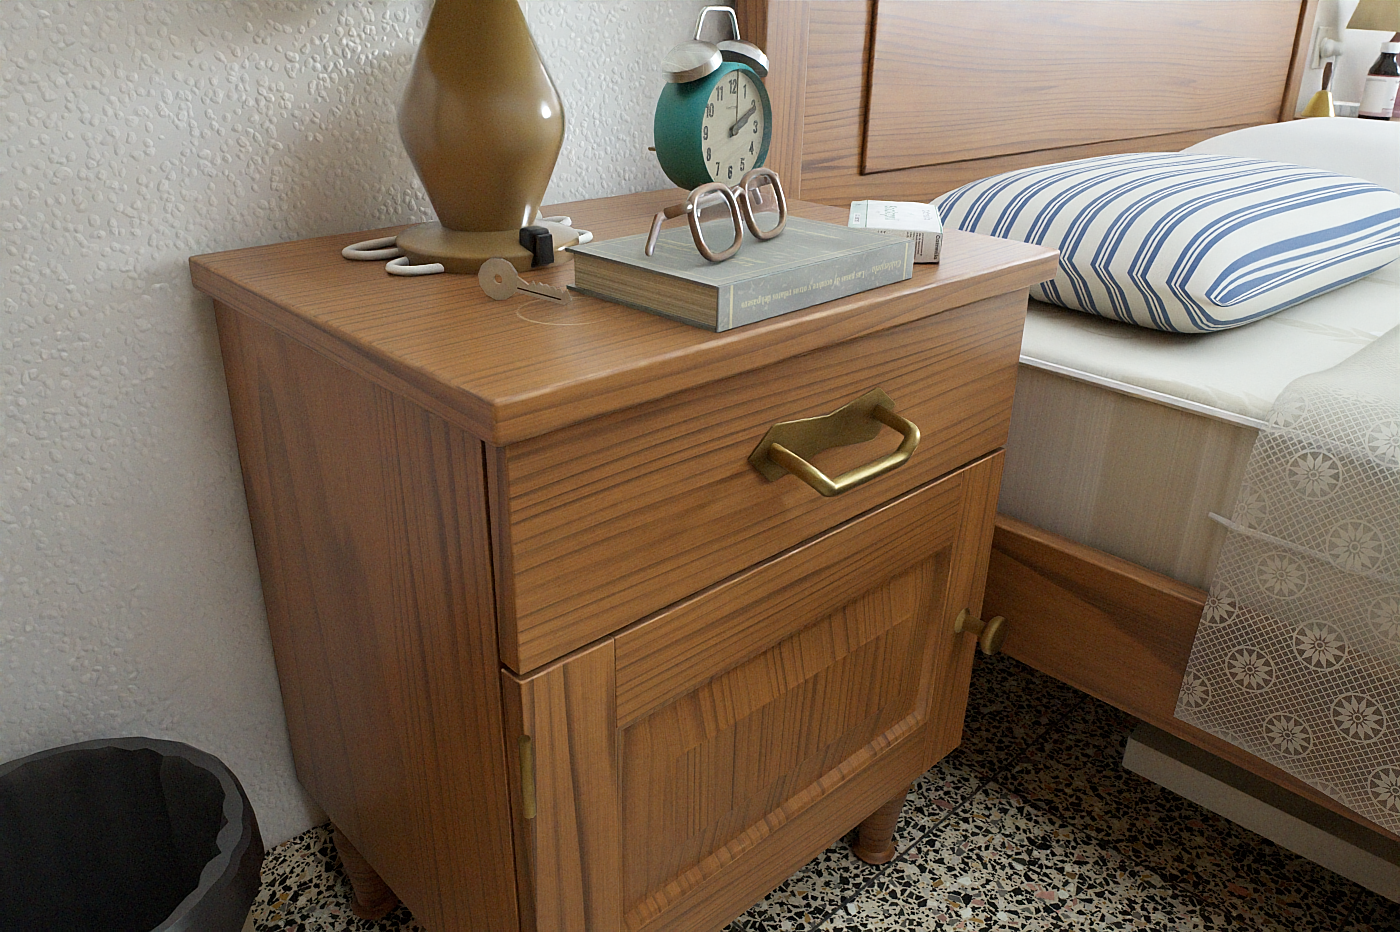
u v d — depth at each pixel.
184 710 0.773
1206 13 1.487
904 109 1.062
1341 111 1.930
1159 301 0.835
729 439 0.560
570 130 0.855
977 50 1.119
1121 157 1.088
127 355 0.668
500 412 0.432
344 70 0.710
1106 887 0.939
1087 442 0.832
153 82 0.629
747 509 0.590
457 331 0.517
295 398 0.620
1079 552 0.831
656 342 0.506
